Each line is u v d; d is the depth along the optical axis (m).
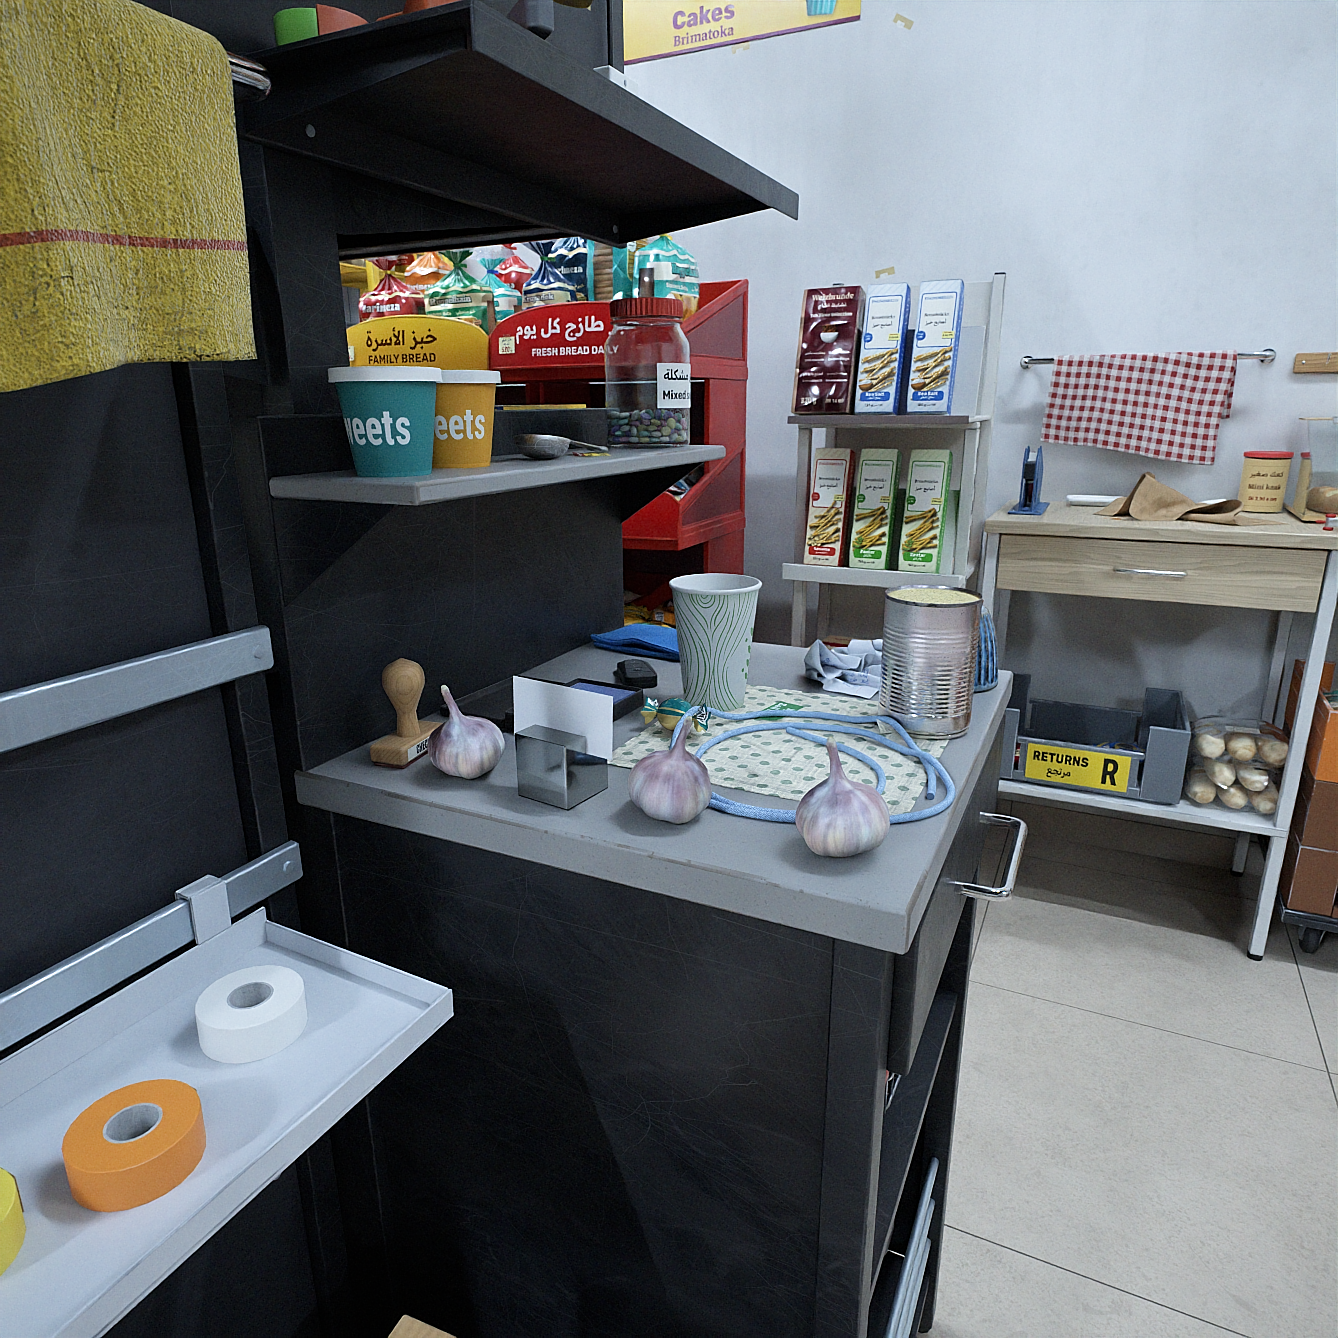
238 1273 0.680
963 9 2.020
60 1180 0.443
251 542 0.705
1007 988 1.794
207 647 0.567
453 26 0.488
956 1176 1.362
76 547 0.510
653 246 1.895
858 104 2.163
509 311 2.239
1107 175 1.981
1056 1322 1.145
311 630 0.660
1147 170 1.948
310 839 0.693
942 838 0.566
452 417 0.659
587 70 0.559
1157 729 1.855
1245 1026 1.678
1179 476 2.068
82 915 0.539
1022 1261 1.227
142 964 0.553
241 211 0.461
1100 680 2.256
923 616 0.692
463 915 0.657
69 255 0.383
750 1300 0.628
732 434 2.188
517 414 0.852
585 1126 0.657
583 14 0.882
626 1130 0.639
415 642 0.762
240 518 0.589
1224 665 2.126
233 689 0.604
